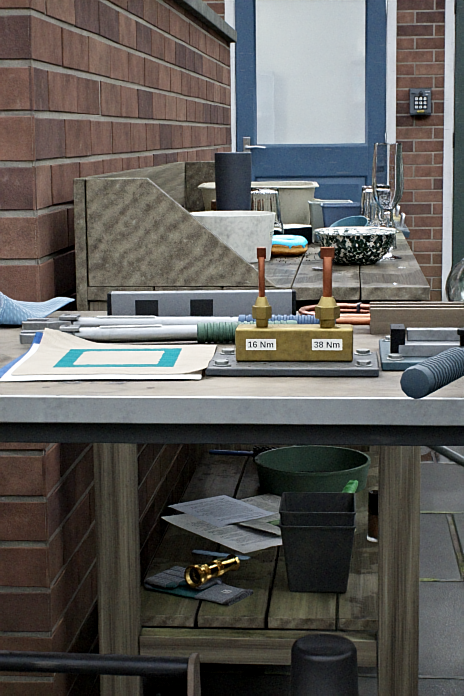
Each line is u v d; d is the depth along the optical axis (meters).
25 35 2.008
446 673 2.749
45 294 2.106
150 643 2.214
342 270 2.330
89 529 2.481
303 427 1.265
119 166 2.775
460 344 1.352
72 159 2.323
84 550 2.421
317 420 1.214
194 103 4.094
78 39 2.355
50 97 2.140
